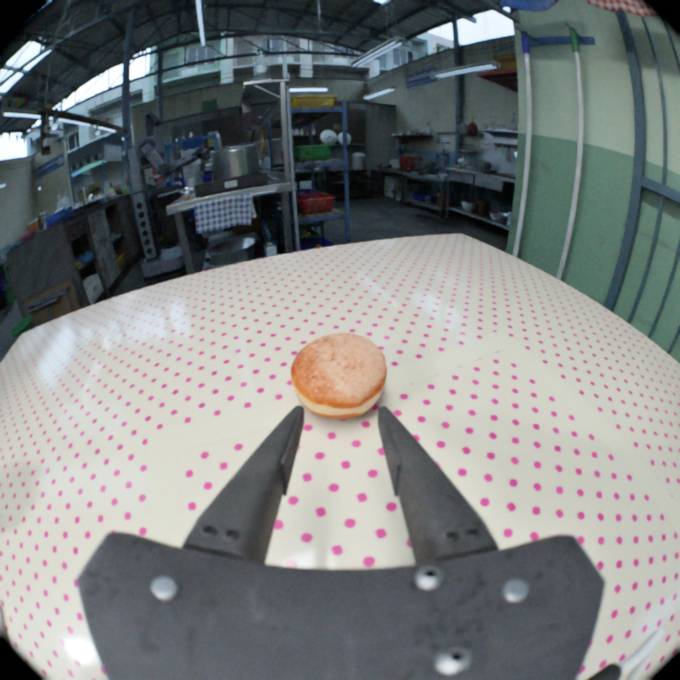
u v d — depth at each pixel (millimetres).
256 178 1291
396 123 5498
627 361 315
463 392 295
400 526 186
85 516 161
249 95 1182
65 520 150
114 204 2539
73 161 4066
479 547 59
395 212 4534
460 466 224
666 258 504
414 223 3875
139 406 281
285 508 200
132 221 3069
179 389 306
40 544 116
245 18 3500
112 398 289
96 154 4329
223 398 296
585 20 270
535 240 1037
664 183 394
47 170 3736
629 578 97
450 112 3962
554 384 294
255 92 1142
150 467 219
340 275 550
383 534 182
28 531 119
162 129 3936
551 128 740
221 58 4313
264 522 77
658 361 306
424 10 2814
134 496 192
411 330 393
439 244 717
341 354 256
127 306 498
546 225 959
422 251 666
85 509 167
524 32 548
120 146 3527
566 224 866
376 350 274
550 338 370
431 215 4409
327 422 271
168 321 436
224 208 1234
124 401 286
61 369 332
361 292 489
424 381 312
